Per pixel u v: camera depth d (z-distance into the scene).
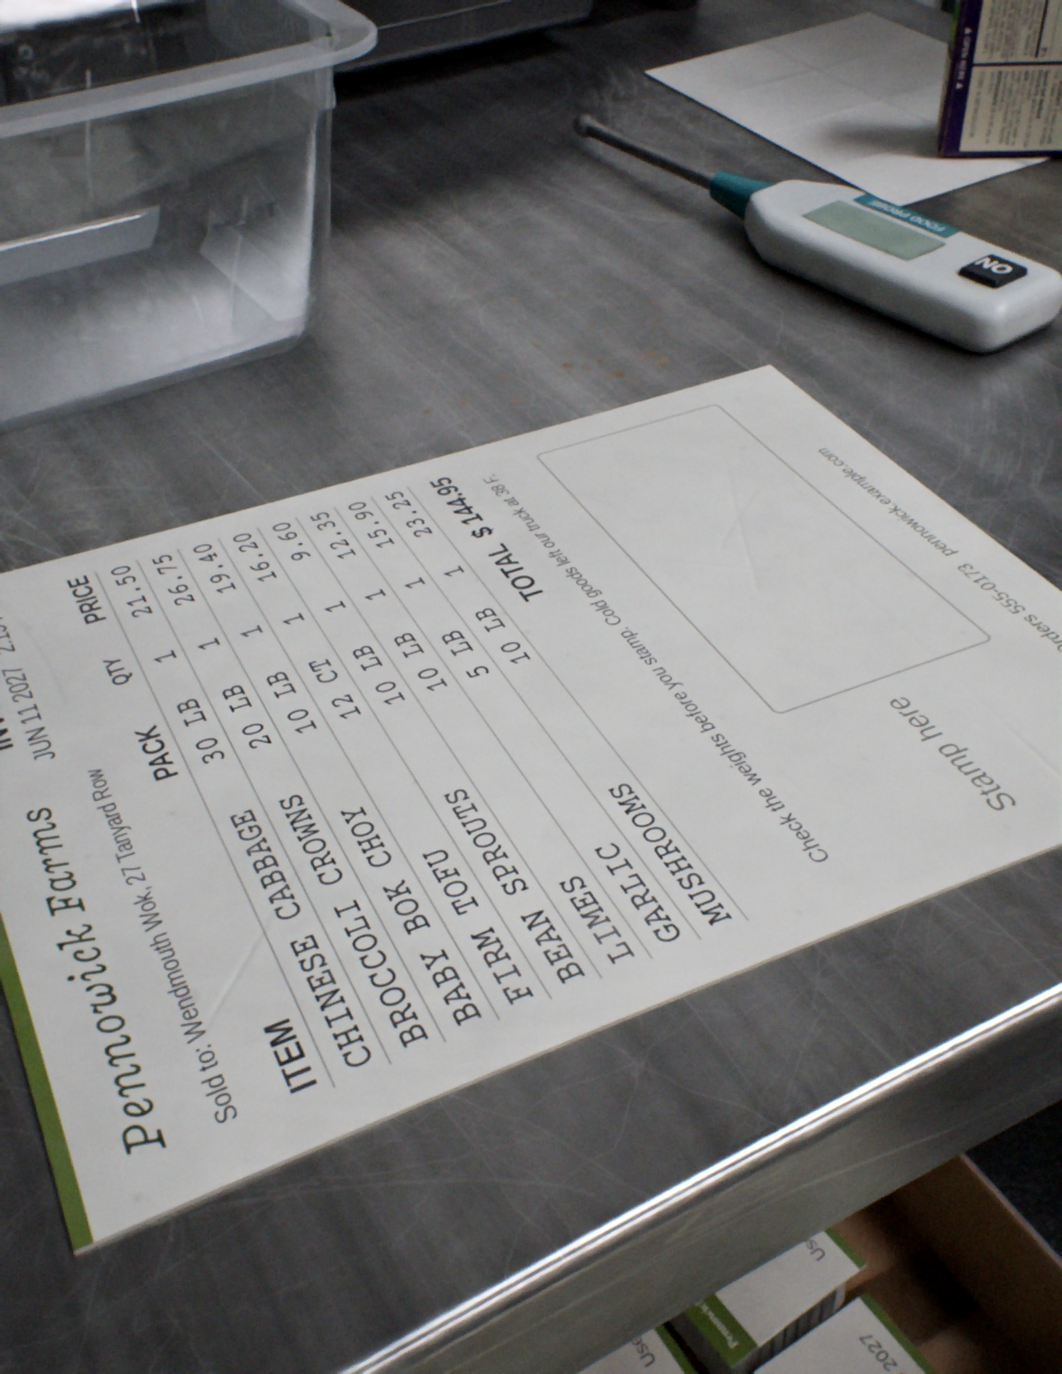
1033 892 0.348
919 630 0.417
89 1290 0.285
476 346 0.548
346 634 0.424
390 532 0.461
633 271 0.588
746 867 0.354
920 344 0.537
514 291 0.579
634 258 0.596
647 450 0.490
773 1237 0.319
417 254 0.605
